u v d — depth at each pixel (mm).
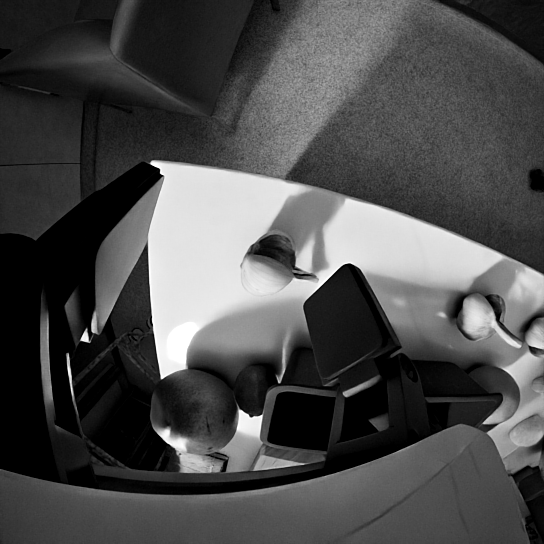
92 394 1436
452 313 193
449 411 204
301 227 185
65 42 216
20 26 308
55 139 726
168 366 293
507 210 784
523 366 204
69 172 880
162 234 208
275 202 180
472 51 529
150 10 217
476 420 162
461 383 172
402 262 182
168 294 238
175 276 226
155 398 210
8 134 496
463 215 852
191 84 436
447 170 791
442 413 214
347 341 69
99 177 1061
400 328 209
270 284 148
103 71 273
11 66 227
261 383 216
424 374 190
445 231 164
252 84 786
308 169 910
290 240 161
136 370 1746
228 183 179
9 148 525
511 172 708
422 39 569
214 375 264
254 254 155
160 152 964
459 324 175
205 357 269
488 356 206
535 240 794
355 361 63
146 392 1883
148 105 556
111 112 895
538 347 156
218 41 418
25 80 298
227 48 473
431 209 877
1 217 584
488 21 419
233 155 931
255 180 175
